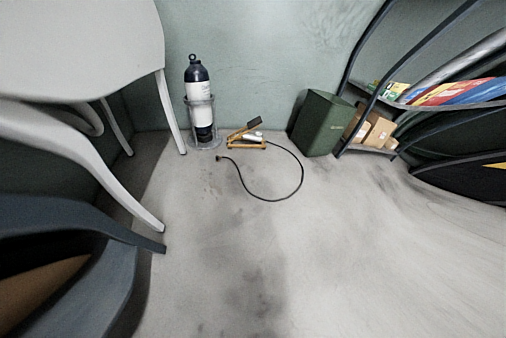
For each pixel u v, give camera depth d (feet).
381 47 1.811
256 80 2.536
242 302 1.114
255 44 1.945
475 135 2.921
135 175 2.122
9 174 1.051
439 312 1.123
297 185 2.335
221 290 1.194
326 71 2.339
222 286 1.228
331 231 1.767
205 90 2.014
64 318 0.567
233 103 2.911
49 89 0.391
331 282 1.241
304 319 0.945
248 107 3.026
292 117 3.328
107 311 0.566
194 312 0.948
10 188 1.054
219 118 3.184
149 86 2.266
